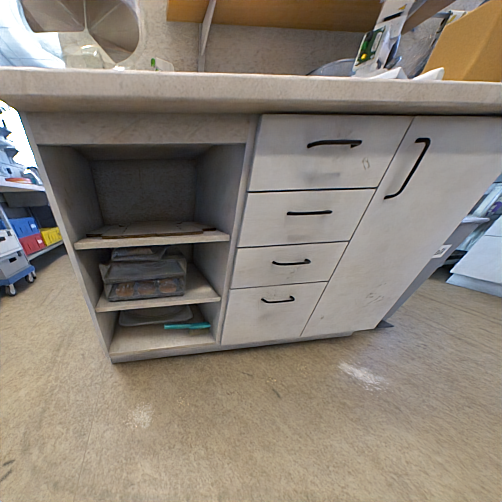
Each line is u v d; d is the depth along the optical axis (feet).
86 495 1.639
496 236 4.331
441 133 1.560
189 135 1.402
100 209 3.018
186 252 3.640
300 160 1.539
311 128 1.428
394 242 2.120
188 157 2.701
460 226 2.576
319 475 1.708
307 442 1.940
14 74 1.023
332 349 3.102
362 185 1.717
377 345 3.151
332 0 1.927
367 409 2.219
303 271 2.186
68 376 2.783
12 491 1.678
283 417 2.168
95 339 3.524
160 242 1.878
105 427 2.132
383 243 2.108
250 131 1.435
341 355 2.979
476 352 2.946
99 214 2.920
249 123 1.408
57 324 4.007
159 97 1.145
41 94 1.076
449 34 1.558
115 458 1.870
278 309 2.490
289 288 2.307
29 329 3.877
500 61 1.484
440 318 3.766
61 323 4.037
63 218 1.636
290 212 1.737
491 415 2.116
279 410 2.241
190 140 1.420
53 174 1.533
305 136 1.451
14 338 3.628
